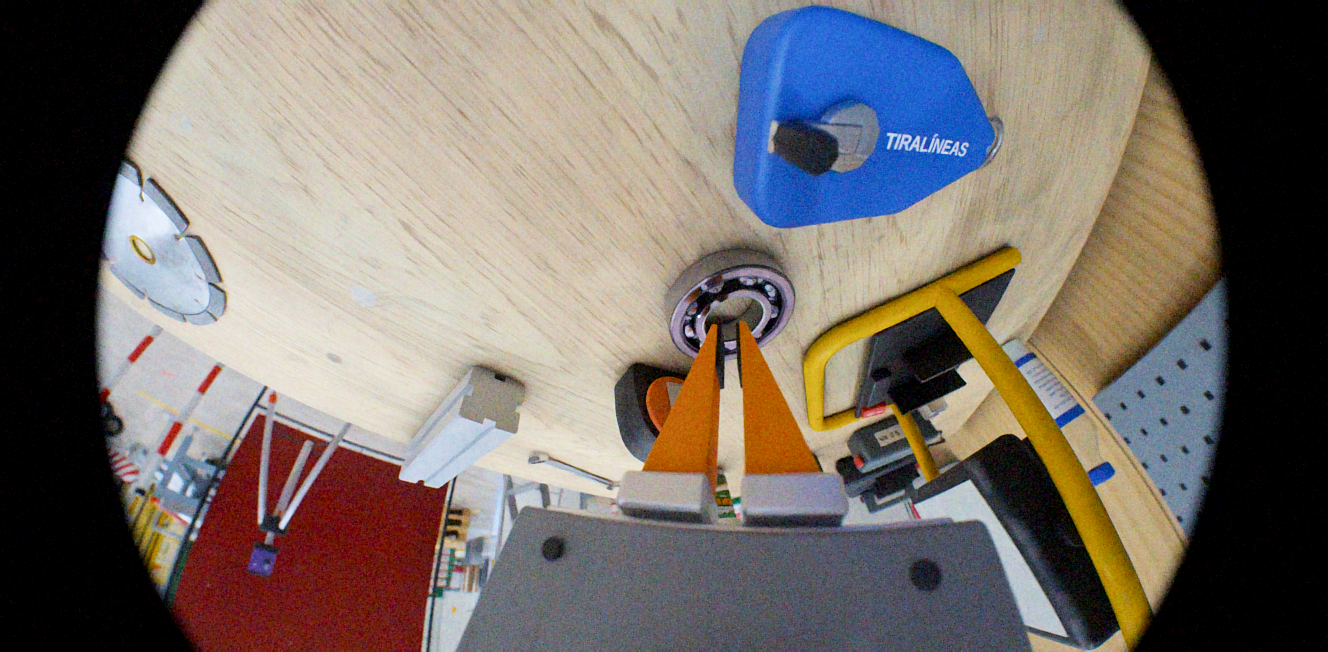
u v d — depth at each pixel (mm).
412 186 102
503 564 69
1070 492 91
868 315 201
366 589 1089
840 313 206
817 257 164
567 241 135
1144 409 160
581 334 181
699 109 102
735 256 145
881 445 392
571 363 199
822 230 151
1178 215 95
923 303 188
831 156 69
